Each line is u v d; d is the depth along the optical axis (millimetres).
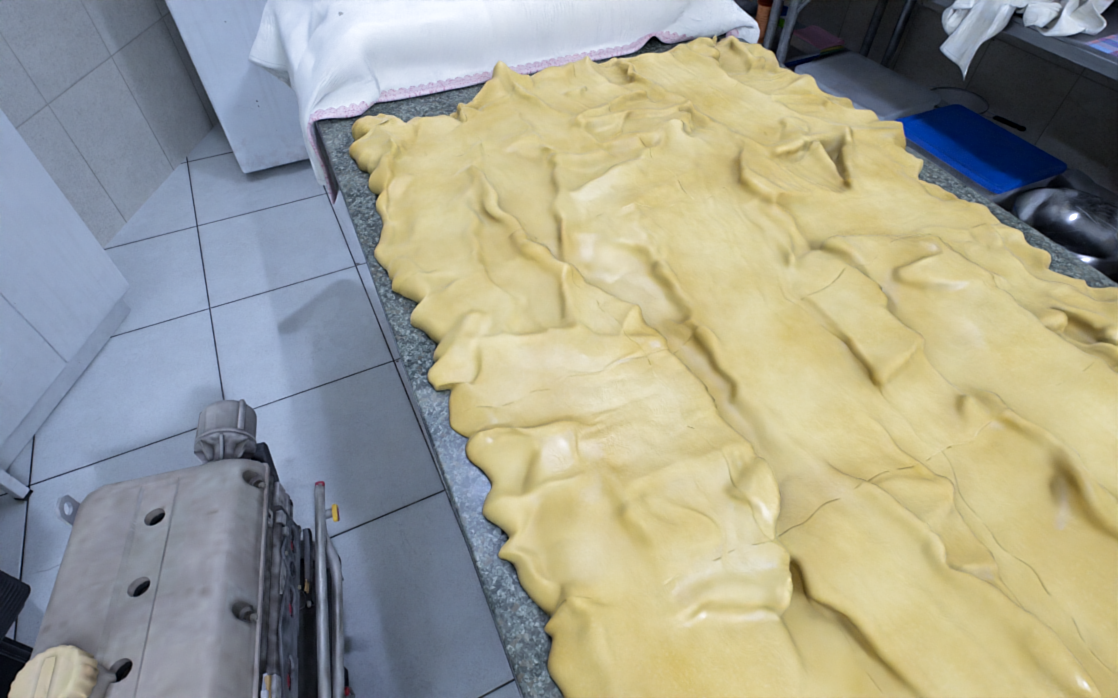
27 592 961
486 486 534
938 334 625
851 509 491
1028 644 413
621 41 1108
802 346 615
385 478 1473
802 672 421
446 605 1277
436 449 559
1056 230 1783
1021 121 2147
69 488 1452
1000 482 517
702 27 1115
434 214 757
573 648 427
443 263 697
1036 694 402
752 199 763
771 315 642
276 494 949
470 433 562
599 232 725
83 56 1905
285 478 1472
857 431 551
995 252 705
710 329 617
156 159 2244
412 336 650
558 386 582
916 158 860
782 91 946
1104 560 468
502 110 918
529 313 643
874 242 707
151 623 706
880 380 573
